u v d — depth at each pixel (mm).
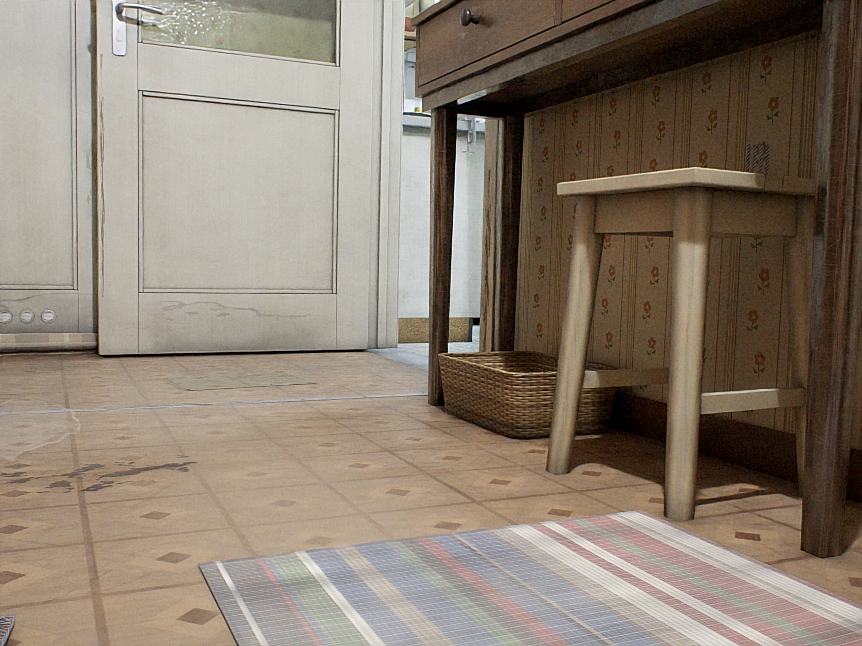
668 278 1550
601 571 885
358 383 2209
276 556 903
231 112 2738
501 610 780
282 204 2829
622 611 784
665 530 1024
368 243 2952
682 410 1072
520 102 1890
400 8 2981
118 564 878
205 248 2739
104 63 2562
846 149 906
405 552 925
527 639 721
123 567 870
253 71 2744
